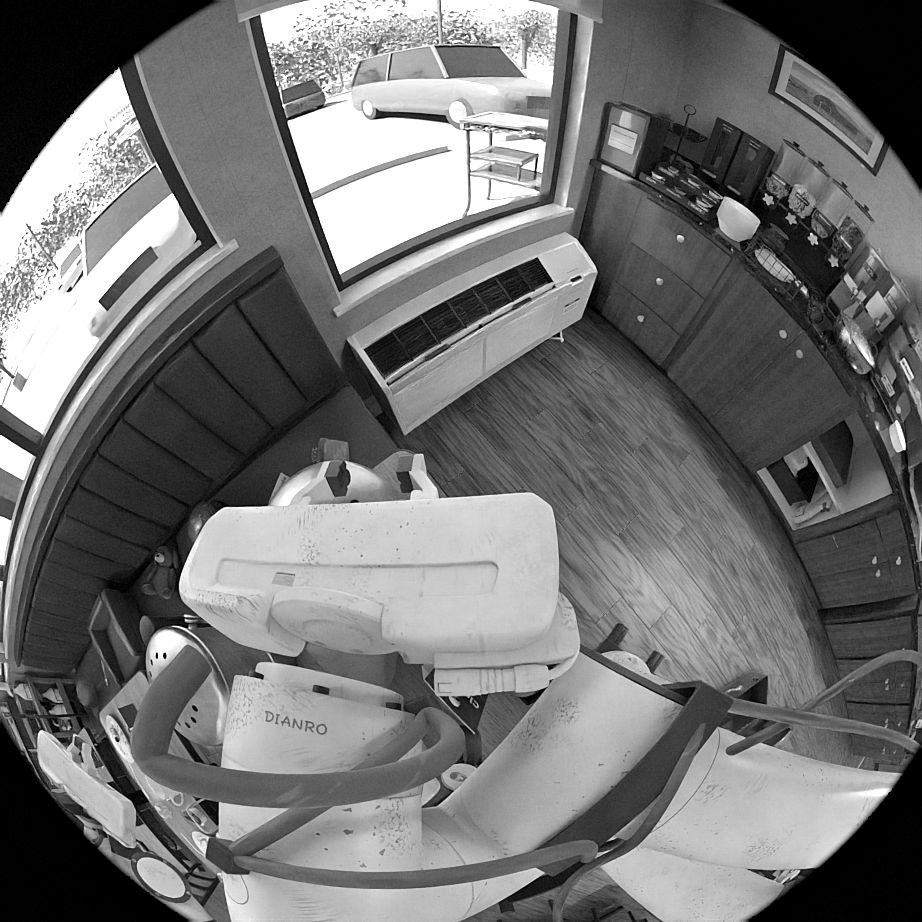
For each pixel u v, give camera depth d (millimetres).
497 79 2327
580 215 1154
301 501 179
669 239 906
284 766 57
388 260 916
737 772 60
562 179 946
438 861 58
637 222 965
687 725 81
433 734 445
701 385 1253
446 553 140
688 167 766
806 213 484
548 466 1376
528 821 80
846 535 744
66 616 478
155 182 1456
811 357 661
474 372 1308
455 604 122
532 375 1521
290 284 638
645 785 73
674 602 1170
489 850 73
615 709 100
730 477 1340
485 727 449
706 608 1147
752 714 69
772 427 992
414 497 176
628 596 1192
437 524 152
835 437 843
